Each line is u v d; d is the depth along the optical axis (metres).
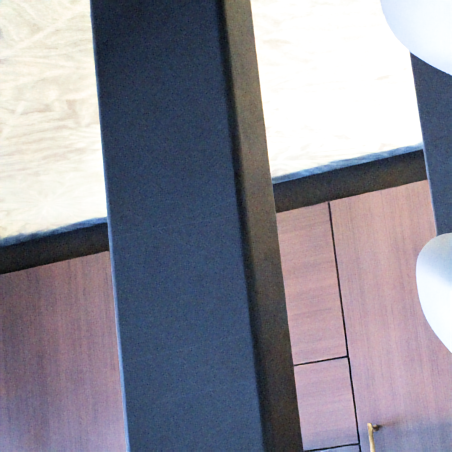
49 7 1.380
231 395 0.270
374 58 1.729
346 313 2.231
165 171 0.287
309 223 2.292
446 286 0.160
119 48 0.298
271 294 0.284
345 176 2.363
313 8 1.501
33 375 2.472
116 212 0.290
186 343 0.277
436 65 0.137
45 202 2.304
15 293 2.525
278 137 2.080
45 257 2.604
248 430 0.267
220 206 0.279
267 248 0.287
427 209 2.205
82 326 2.447
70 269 2.483
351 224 2.258
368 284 2.224
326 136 2.119
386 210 2.236
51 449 2.425
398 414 2.158
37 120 1.791
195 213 0.282
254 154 0.291
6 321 2.522
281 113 1.938
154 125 0.290
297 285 2.279
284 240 2.306
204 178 0.282
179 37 0.292
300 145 2.154
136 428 0.278
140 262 0.285
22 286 2.522
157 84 0.292
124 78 0.296
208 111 0.285
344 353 2.218
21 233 2.546
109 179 0.293
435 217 0.724
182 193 0.284
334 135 2.120
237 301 0.273
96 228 2.566
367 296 2.220
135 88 0.294
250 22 0.308
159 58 0.293
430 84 0.740
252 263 0.276
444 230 0.720
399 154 2.329
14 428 2.468
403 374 2.168
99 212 2.455
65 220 2.483
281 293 0.291
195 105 0.287
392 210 2.231
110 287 2.438
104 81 0.298
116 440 2.371
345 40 1.635
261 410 0.267
